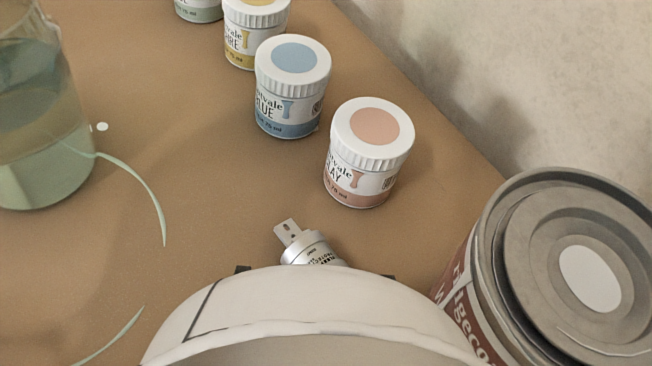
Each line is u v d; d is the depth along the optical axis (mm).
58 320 261
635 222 206
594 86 304
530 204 203
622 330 183
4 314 258
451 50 397
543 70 332
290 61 323
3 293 264
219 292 103
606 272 197
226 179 331
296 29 431
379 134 298
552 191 209
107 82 365
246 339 60
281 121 341
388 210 336
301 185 337
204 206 317
